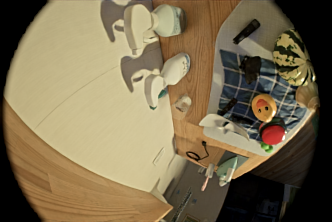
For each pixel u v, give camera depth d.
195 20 0.213
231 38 0.177
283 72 0.105
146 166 0.504
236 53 0.192
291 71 0.086
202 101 0.396
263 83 0.191
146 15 0.133
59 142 0.152
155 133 0.486
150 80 0.204
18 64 0.057
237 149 0.447
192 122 0.520
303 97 0.107
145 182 0.553
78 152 0.194
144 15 0.130
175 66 0.250
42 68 0.097
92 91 0.195
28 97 0.088
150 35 0.277
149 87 0.211
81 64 0.157
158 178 0.734
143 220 0.164
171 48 0.316
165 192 1.182
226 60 0.218
